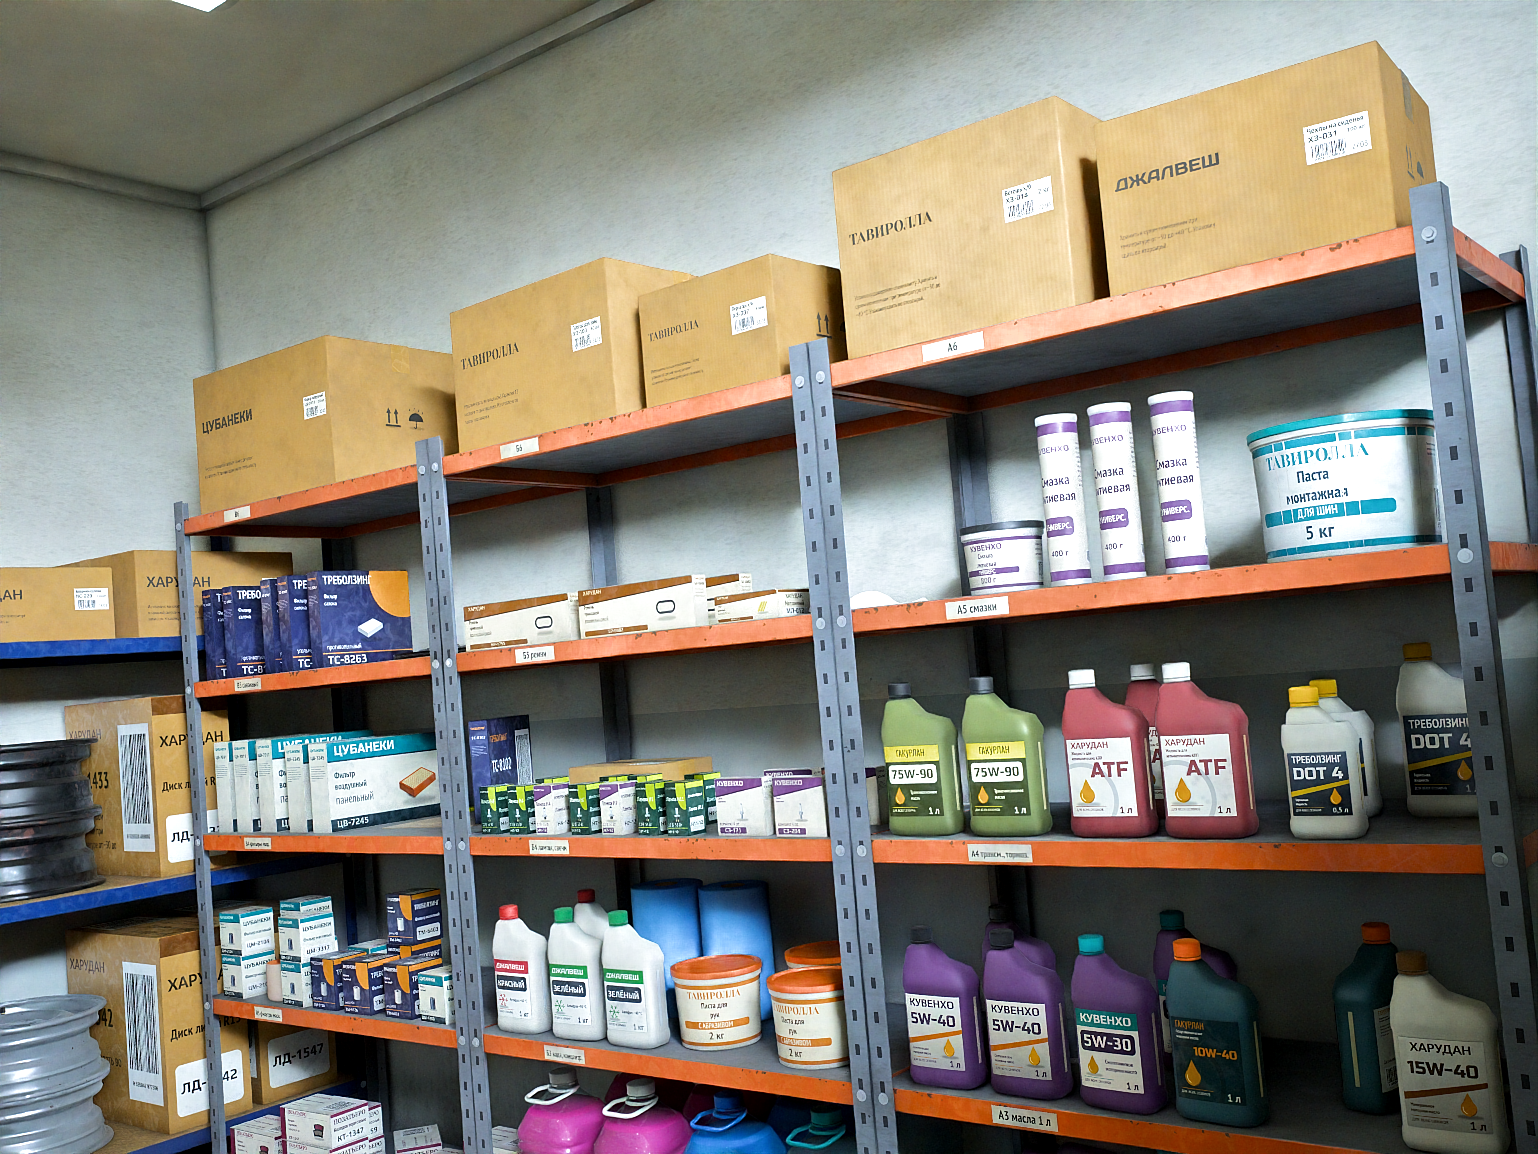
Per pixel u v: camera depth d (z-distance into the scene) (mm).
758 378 2330
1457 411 1670
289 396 3145
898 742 2169
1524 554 1836
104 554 3780
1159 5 2372
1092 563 2449
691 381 2427
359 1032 2942
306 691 3825
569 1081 2716
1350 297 2027
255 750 3250
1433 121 2117
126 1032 3374
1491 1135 1676
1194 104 1894
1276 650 2260
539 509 3277
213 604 3318
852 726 2190
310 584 3103
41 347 3708
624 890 3079
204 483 3342
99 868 3491
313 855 3582
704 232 2972
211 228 4089
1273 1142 1807
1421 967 1732
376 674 2903
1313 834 1788
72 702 3676
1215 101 1878
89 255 3831
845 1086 2205
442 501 2771
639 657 3046
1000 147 2071
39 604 3166
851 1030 2194
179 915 3671
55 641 3147
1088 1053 1978
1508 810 1639
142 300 3934
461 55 3319
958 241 2115
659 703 3055
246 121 3589
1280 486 1836
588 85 3174
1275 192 1835
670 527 3034
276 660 3174
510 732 3063
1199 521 1902
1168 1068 2111
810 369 2241
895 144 2687
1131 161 1942
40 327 3711
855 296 2227
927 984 2135
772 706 2870
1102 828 1960
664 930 2713
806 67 2811
